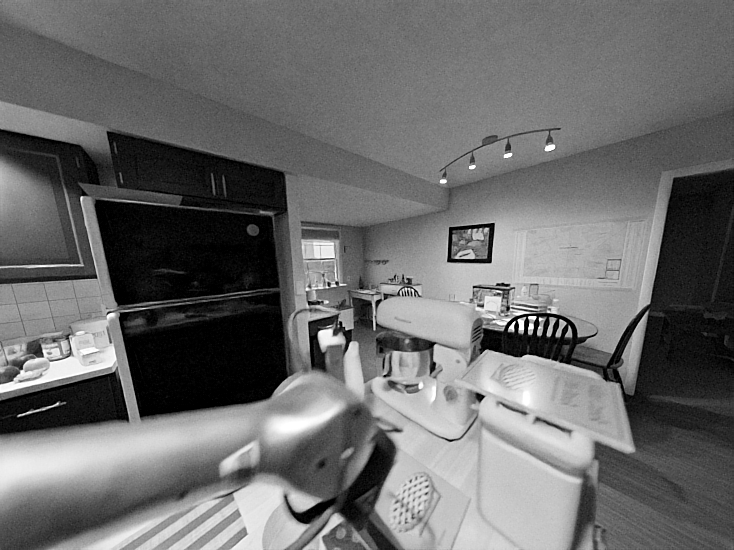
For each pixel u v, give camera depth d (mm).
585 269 2218
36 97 910
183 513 441
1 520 62
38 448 74
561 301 2391
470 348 581
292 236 1758
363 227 4702
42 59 911
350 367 658
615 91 1333
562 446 305
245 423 118
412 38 966
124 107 1071
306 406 140
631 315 2028
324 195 2282
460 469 514
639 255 1949
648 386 2202
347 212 3171
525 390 415
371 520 410
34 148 1081
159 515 88
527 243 2555
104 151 1261
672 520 1115
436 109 1443
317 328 2009
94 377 1105
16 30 867
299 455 121
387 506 432
